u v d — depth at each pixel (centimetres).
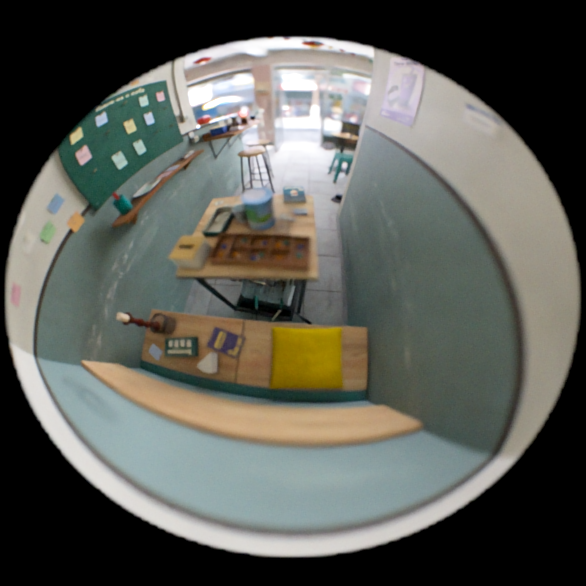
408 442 23.4
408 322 48.5
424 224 39.7
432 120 16.0
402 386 44.2
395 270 58.9
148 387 40.8
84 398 15.0
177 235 99.2
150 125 30.9
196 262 56.5
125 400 28.0
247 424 33.8
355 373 70.7
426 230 39.2
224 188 151.1
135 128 23.6
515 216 9.4
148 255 75.9
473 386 18.6
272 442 28.1
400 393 44.0
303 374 66.0
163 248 87.8
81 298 35.1
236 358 73.4
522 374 7.4
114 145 20.8
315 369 66.5
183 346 72.0
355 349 75.3
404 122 28.6
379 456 20.7
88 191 23.7
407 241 50.0
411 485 8.3
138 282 70.9
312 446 27.7
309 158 248.2
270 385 66.2
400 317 53.7
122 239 54.6
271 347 75.8
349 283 119.5
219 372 70.4
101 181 27.8
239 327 79.3
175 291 106.4
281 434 30.3
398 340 52.9
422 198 38.0
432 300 37.9
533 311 8.1
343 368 71.8
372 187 74.4
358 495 9.8
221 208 72.4
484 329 19.9
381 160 57.9
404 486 8.7
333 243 156.2
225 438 28.0
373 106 41.5
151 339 75.0
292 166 229.1
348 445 27.8
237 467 17.7
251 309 125.7
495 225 15.4
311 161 241.1
